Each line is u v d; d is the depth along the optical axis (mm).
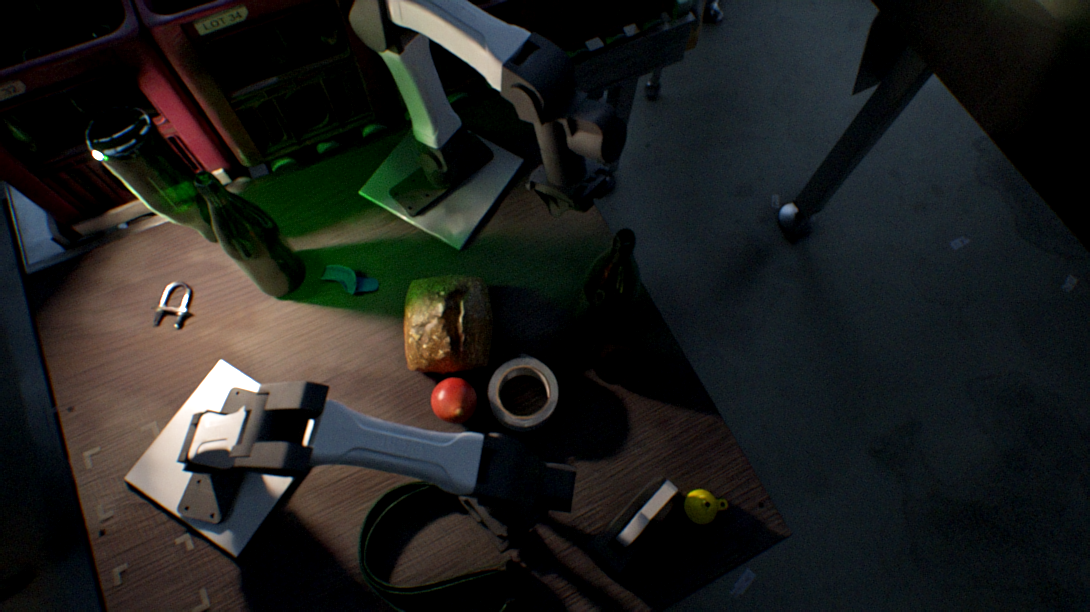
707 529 1044
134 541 1006
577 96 838
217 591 986
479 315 1085
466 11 817
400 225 1219
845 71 2215
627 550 980
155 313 1139
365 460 705
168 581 988
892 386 1817
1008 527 1692
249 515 1017
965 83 1061
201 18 949
